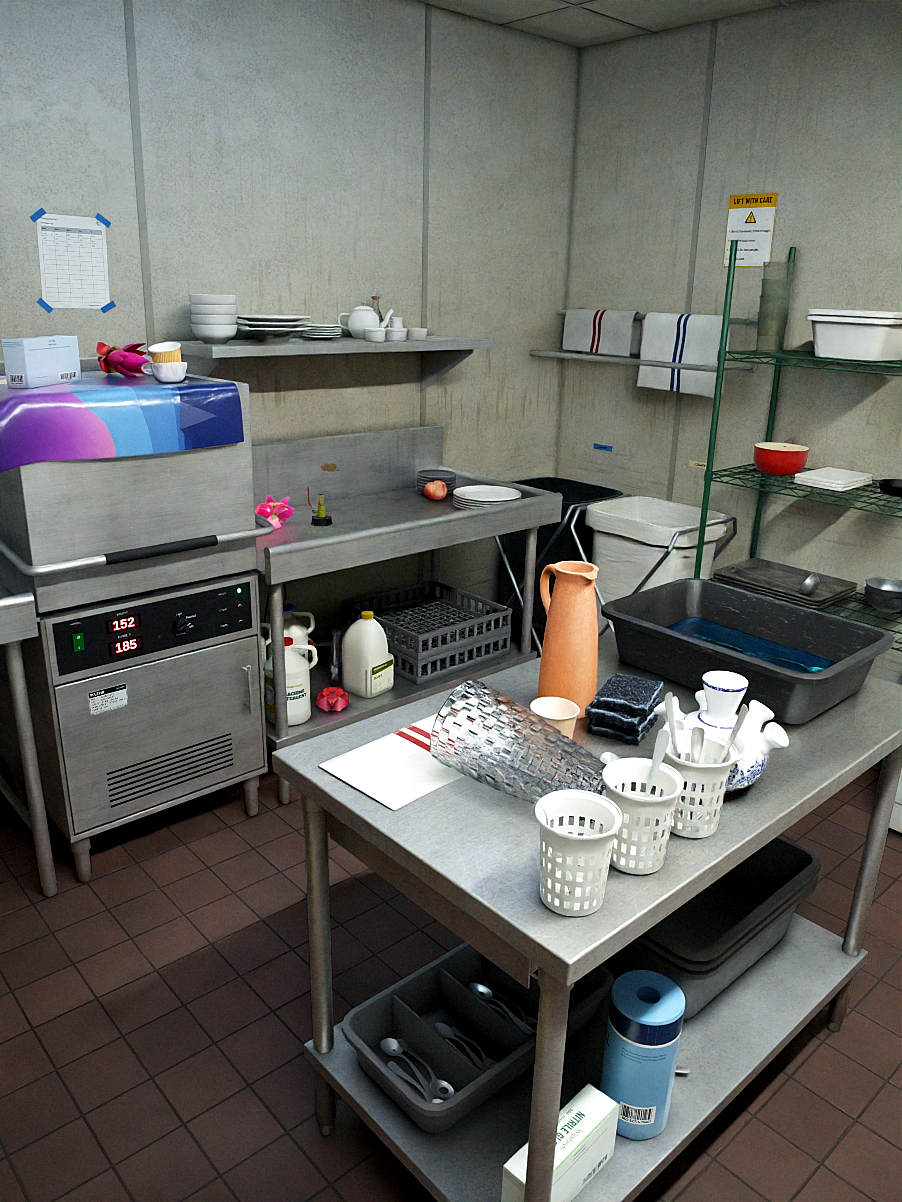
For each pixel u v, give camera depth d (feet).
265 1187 5.721
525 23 11.880
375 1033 5.886
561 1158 4.698
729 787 4.759
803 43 10.676
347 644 10.739
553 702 5.539
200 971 7.573
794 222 11.239
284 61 10.124
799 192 11.110
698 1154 6.016
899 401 10.741
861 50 10.207
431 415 12.982
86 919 8.152
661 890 4.071
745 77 11.303
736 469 11.483
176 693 8.672
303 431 11.609
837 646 6.398
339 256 11.284
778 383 11.776
